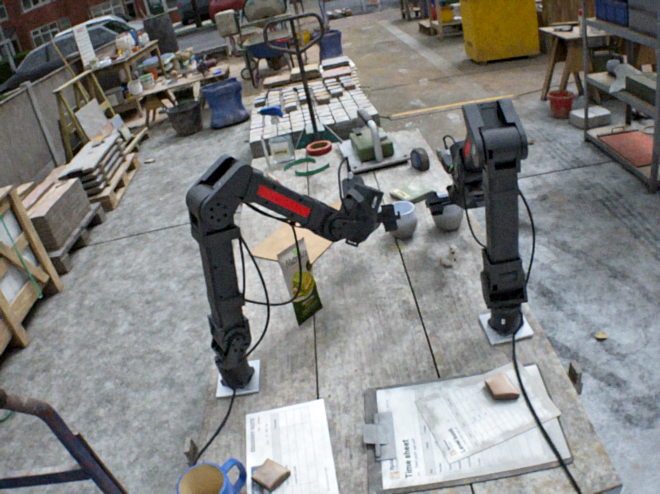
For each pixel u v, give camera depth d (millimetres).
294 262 1051
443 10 7085
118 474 1769
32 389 2277
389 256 1286
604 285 2149
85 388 2229
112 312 2744
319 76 5291
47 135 5376
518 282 918
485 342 967
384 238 1362
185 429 1928
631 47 3083
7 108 4629
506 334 953
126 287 2946
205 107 6357
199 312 2592
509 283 920
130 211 3934
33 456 1890
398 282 1187
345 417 882
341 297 1181
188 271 2963
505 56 5606
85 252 3476
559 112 3853
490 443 766
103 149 4237
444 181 1578
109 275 3114
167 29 8730
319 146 2030
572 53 3780
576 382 870
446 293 1119
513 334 937
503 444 760
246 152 4530
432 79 5465
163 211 3790
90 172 3957
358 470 782
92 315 2756
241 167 806
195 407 2024
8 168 4562
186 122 5322
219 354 973
